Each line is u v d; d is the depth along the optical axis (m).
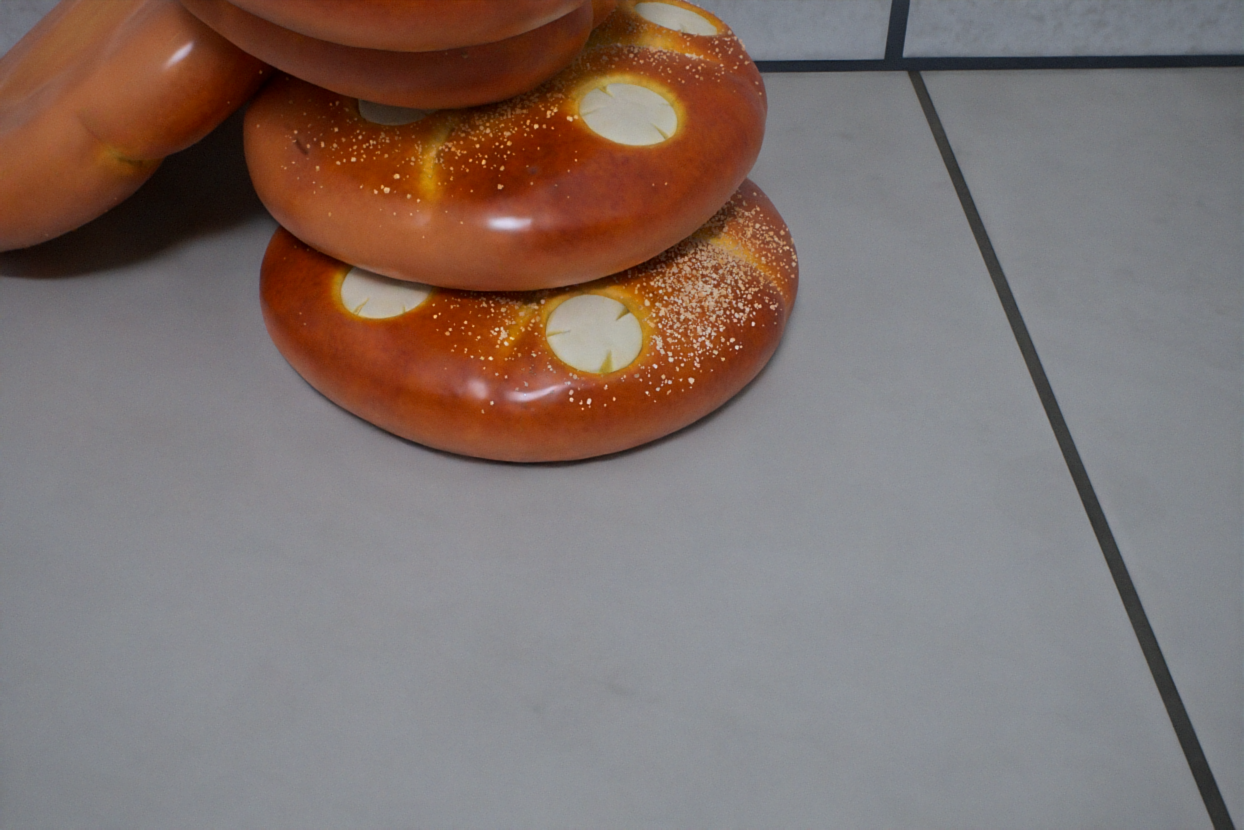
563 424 0.398
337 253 0.406
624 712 0.356
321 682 0.360
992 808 0.339
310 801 0.337
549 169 0.395
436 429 0.401
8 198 0.423
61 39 0.466
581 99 0.413
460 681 0.361
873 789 0.342
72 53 0.444
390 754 0.346
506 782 0.342
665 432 0.411
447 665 0.364
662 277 0.418
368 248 0.399
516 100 0.411
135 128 0.412
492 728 0.352
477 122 0.404
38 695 0.356
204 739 0.348
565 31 0.406
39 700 0.355
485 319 0.405
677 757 0.347
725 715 0.356
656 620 0.376
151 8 0.424
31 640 0.367
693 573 0.387
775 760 0.347
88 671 0.361
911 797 0.341
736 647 0.370
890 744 0.351
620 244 0.396
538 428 0.397
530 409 0.396
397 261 0.398
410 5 0.346
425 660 0.365
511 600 0.379
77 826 0.331
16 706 0.353
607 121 0.406
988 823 0.337
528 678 0.362
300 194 0.405
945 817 0.338
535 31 0.399
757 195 0.458
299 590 0.380
